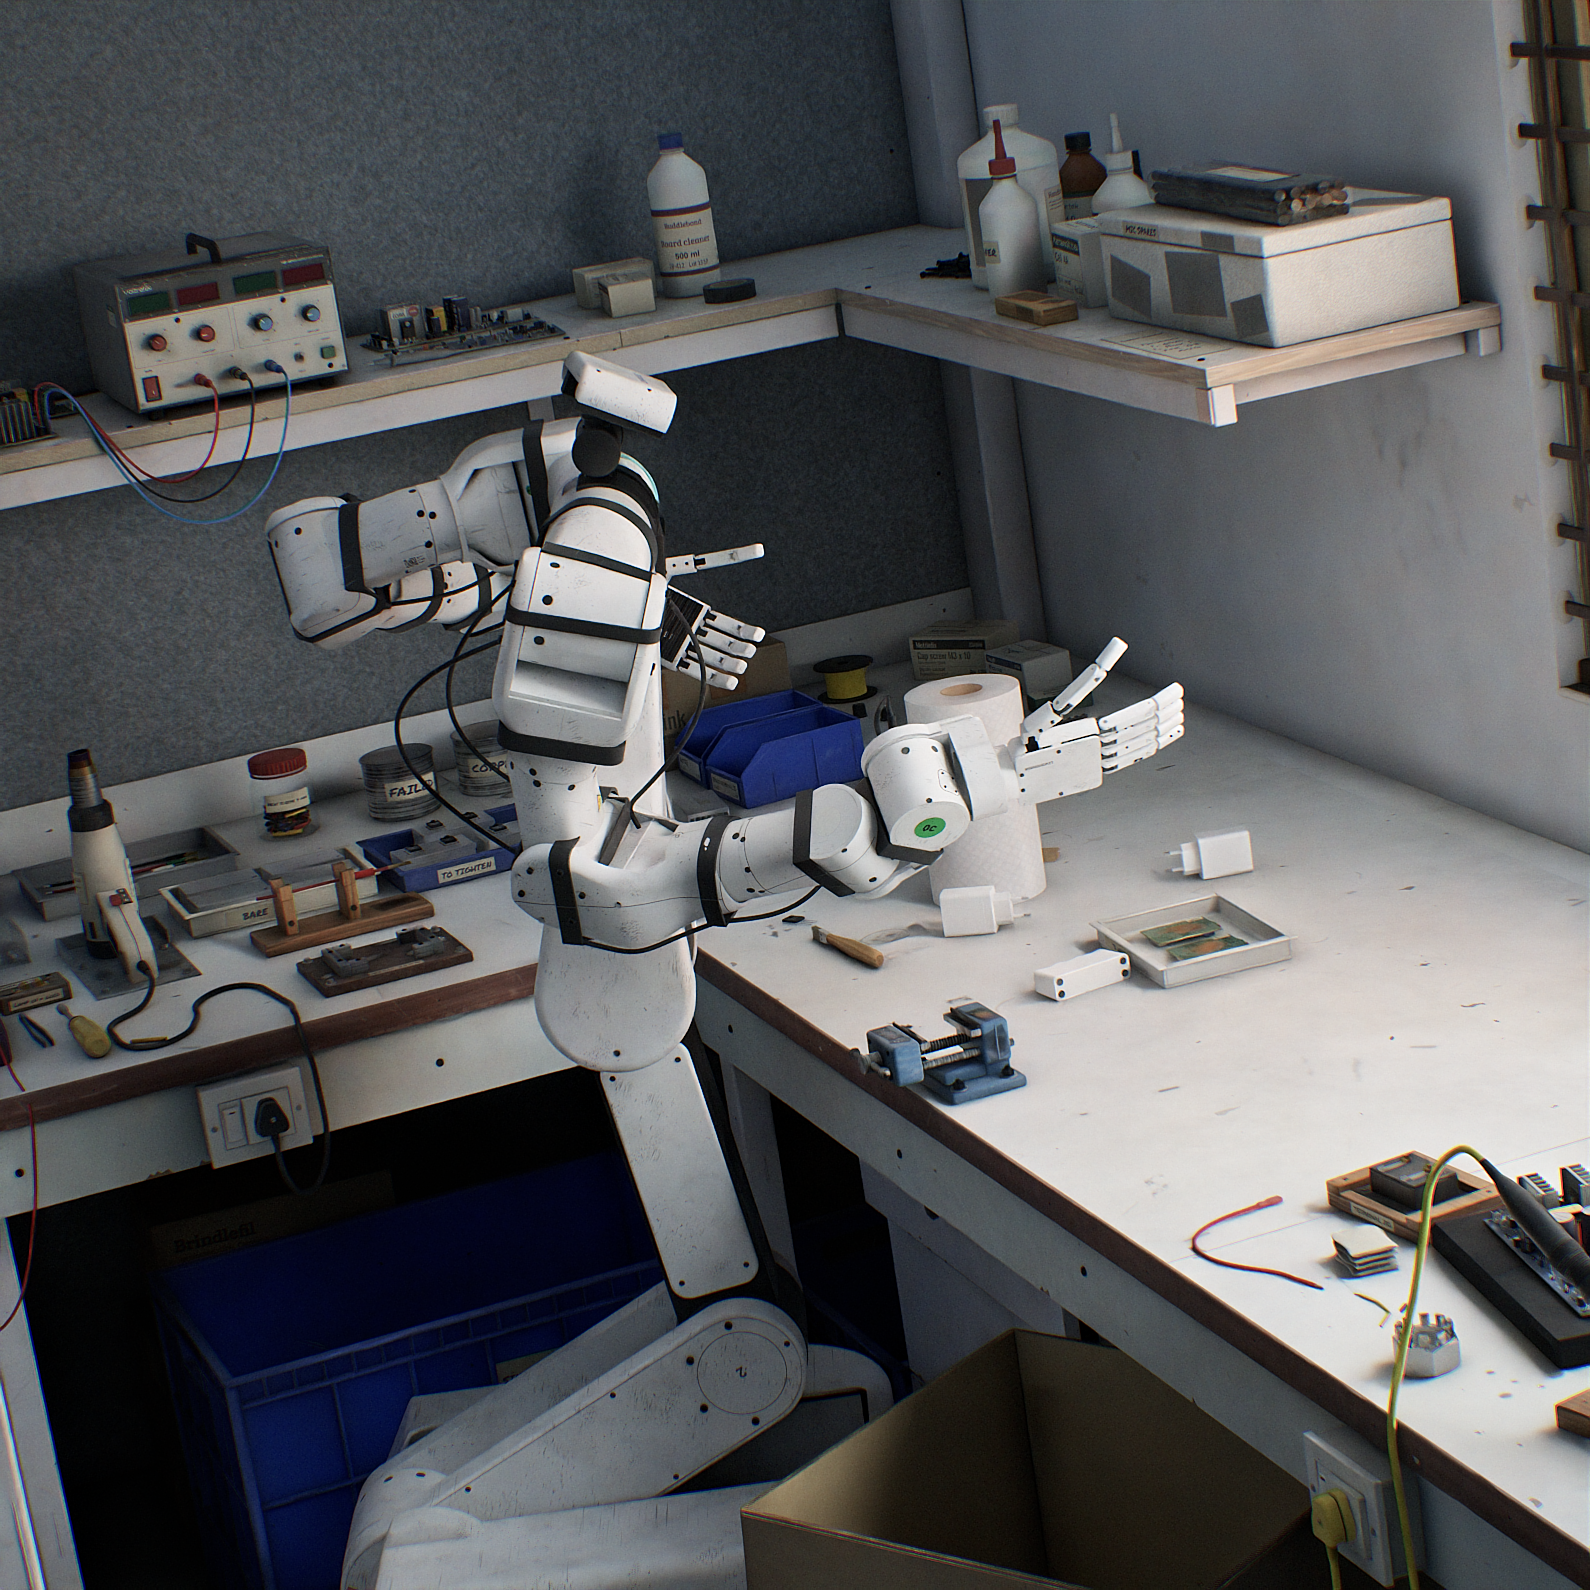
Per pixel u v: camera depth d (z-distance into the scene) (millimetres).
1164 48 4672
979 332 4500
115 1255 5185
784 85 5212
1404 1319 2963
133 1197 4988
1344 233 4040
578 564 3680
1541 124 4020
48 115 4875
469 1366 4516
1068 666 5175
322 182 5014
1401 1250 3260
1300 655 4704
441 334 4923
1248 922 4089
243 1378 4411
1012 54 5071
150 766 5077
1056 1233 3546
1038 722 3654
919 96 5225
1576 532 4090
